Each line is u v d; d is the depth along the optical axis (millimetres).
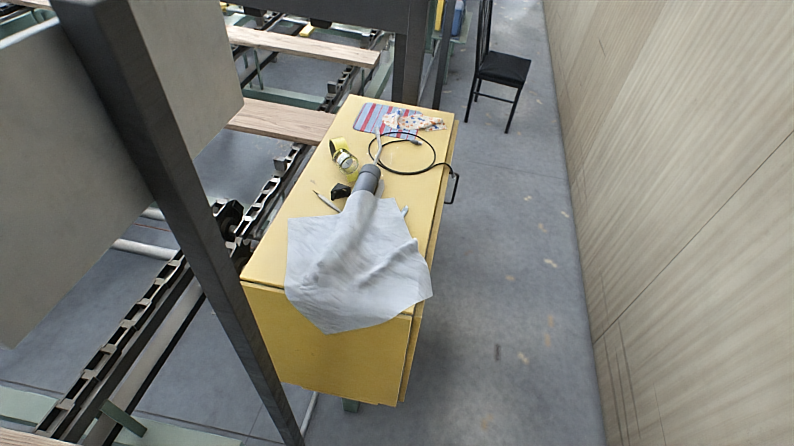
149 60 365
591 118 2632
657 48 1897
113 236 414
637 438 1451
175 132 418
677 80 1662
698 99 1489
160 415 1565
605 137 2324
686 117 1544
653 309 1511
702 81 1487
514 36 4657
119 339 953
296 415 1614
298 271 904
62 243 358
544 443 1637
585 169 2552
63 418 828
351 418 1627
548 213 2605
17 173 309
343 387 1226
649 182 1725
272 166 2645
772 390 959
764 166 1117
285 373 1227
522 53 4342
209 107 530
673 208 1511
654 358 1445
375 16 1586
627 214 1867
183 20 452
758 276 1064
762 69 1197
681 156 1526
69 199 356
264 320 988
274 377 889
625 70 2227
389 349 982
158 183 436
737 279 1134
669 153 1613
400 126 1329
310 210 1040
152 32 412
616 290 1828
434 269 2194
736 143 1245
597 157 2387
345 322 906
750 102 1220
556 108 3579
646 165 1780
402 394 1228
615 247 1922
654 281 1541
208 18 493
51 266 352
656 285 1522
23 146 309
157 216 1339
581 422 1710
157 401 1597
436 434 1619
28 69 302
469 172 2816
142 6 393
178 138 424
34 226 330
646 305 1563
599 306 1968
